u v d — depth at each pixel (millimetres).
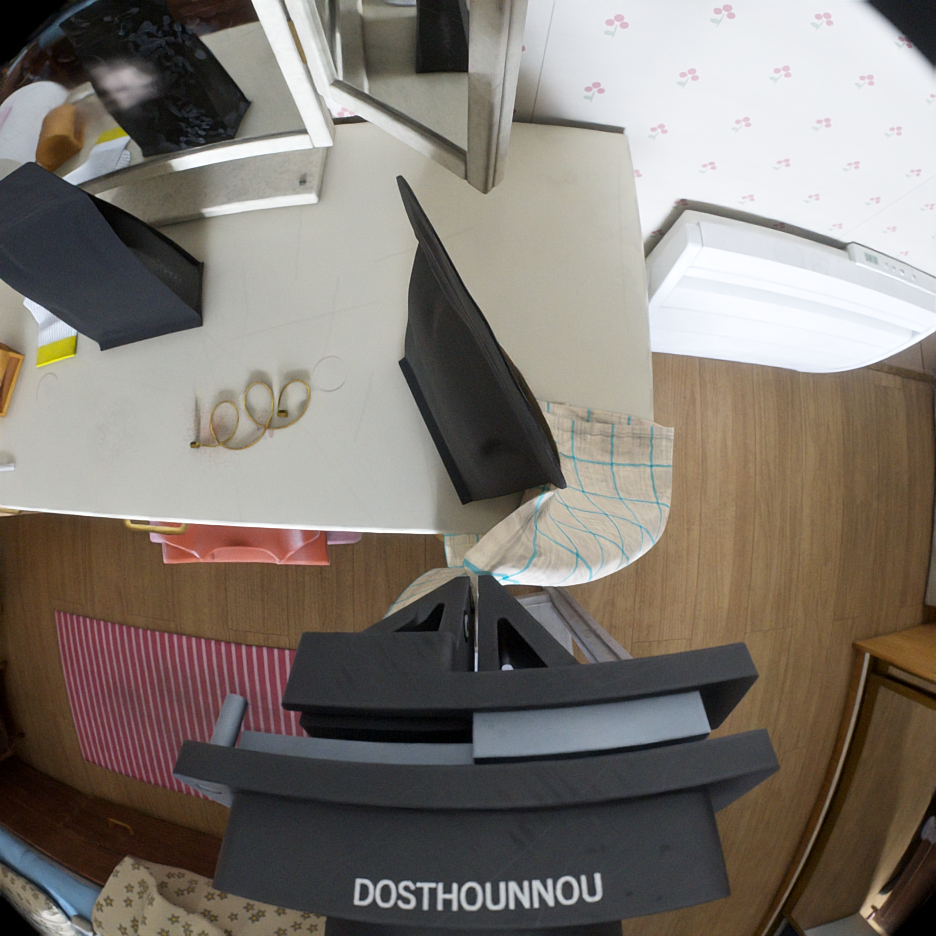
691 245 503
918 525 1153
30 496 381
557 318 389
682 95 330
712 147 399
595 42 283
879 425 1154
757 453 1146
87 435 383
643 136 405
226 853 52
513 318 389
